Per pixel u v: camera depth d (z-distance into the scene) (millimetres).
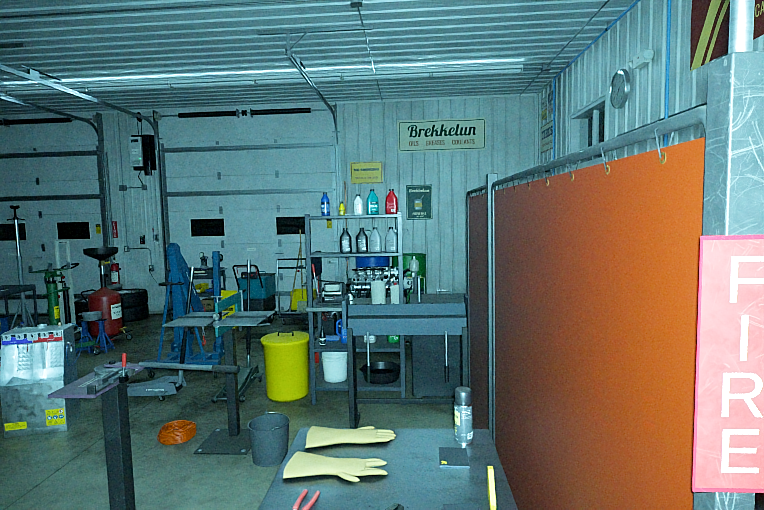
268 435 3297
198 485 3123
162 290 8748
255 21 4771
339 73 6571
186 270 5292
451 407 4265
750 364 546
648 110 4299
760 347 544
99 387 2316
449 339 4265
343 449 1771
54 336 3975
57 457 3539
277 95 7680
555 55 6042
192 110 8421
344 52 5760
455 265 8372
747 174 532
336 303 4458
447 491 1489
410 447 1774
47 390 3923
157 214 8629
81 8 4343
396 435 1872
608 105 5181
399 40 5405
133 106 8250
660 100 4080
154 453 3563
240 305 3975
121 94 7384
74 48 5405
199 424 4042
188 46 5424
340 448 1779
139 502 2952
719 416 554
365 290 5975
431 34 5238
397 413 4166
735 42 536
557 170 7023
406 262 7761
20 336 3915
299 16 4652
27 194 8699
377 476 1584
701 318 546
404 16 4739
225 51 5624
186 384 4818
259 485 3106
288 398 4462
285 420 3526
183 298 5201
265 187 8401
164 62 5923
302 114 8300
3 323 6015
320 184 8332
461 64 6343
